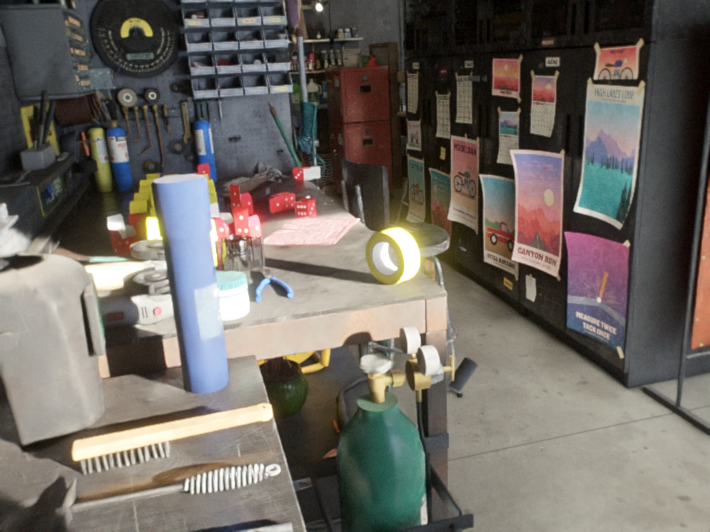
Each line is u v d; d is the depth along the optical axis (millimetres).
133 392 1145
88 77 2251
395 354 3301
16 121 1835
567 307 3186
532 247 3399
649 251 2674
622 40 2557
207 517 815
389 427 1231
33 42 1853
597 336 2962
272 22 2764
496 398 2827
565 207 3089
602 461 2361
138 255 1488
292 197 2291
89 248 1920
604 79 2692
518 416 2679
